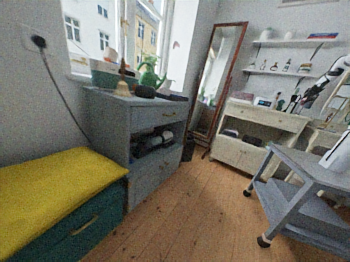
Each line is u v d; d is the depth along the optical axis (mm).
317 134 963
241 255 692
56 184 377
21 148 519
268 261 689
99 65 514
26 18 420
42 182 370
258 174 1017
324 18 1073
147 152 849
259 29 1317
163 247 659
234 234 793
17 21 408
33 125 525
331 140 928
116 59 766
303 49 1183
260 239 743
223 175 1374
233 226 842
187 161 1494
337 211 1176
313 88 932
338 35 1055
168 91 771
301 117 1001
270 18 1252
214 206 965
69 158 489
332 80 839
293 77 1254
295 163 664
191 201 968
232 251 702
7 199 316
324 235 674
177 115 828
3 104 442
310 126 1124
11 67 429
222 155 1477
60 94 545
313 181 540
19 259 302
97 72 527
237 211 962
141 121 556
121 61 490
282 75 1262
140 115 537
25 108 489
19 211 301
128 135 526
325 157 690
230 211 950
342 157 625
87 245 484
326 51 1111
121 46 1010
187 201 961
